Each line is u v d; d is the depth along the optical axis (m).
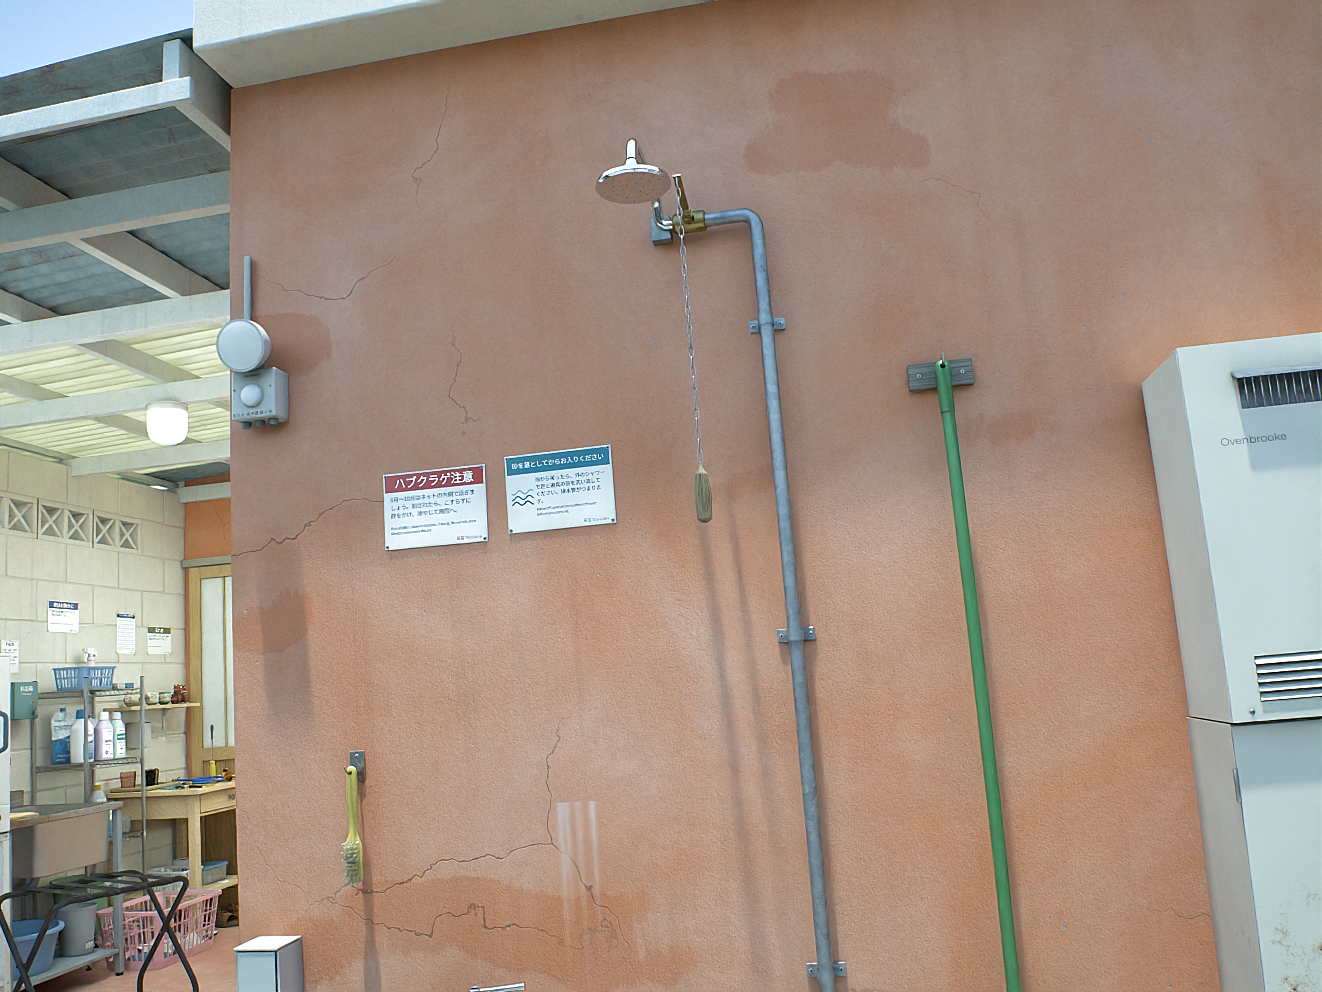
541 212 2.187
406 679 2.091
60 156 2.668
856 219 2.071
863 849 1.899
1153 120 1.999
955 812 1.881
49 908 4.842
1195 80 1.996
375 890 2.040
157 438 4.152
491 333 2.167
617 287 2.135
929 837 1.883
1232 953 1.690
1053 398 1.957
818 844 1.870
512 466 2.114
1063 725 1.872
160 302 3.351
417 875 2.030
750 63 2.157
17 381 4.181
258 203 2.307
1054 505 1.929
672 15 2.203
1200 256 1.948
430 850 2.033
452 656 2.082
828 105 2.115
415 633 2.102
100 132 2.578
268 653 2.149
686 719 1.987
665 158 2.158
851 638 1.957
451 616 2.094
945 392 1.923
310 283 2.256
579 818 1.994
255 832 2.099
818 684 1.955
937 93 2.080
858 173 2.084
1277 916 1.567
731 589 2.008
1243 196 1.950
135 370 4.030
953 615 1.932
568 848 1.989
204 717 6.019
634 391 2.097
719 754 1.967
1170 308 1.944
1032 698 1.887
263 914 2.072
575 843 1.988
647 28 2.208
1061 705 1.877
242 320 2.135
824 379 2.036
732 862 1.935
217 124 2.369
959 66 2.080
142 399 4.223
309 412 2.211
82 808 4.410
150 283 3.217
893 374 2.014
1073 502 1.924
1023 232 2.011
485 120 2.241
